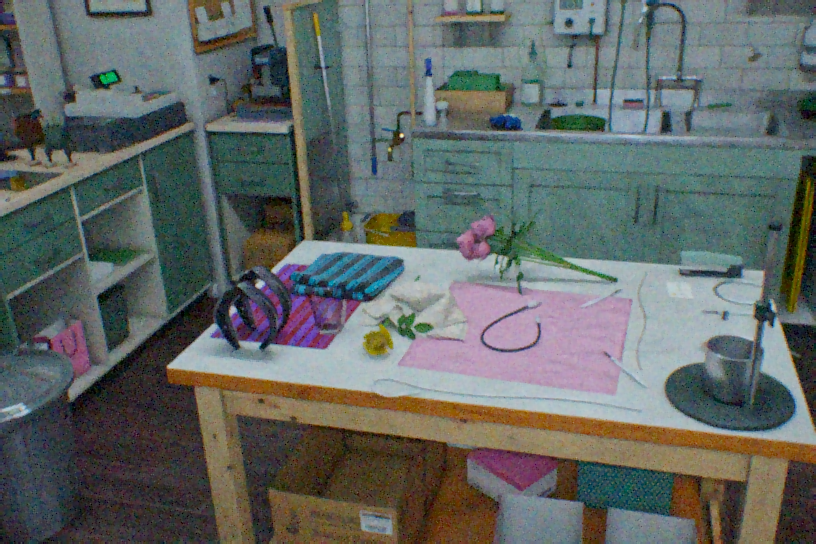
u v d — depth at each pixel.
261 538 2.437
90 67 3.776
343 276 1.977
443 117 3.682
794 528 2.386
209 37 3.650
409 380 1.576
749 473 1.430
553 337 1.716
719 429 1.384
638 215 3.350
